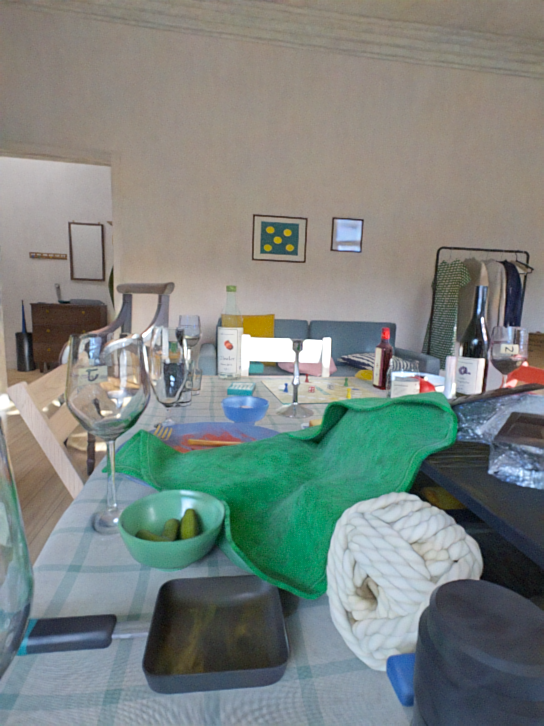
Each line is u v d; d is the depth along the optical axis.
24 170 5.025
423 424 0.445
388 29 3.446
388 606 0.251
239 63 3.452
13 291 5.212
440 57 3.643
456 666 0.133
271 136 3.576
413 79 3.681
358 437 0.503
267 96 3.523
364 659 0.264
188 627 0.301
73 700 0.248
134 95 3.372
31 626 0.275
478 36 3.547
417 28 3.465
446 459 0.394
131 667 0.271
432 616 0.144
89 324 5.072
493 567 0.331
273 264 3.747
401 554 0.249
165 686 0.245
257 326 3.384
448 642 0.135
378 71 3.626
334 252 3.814
